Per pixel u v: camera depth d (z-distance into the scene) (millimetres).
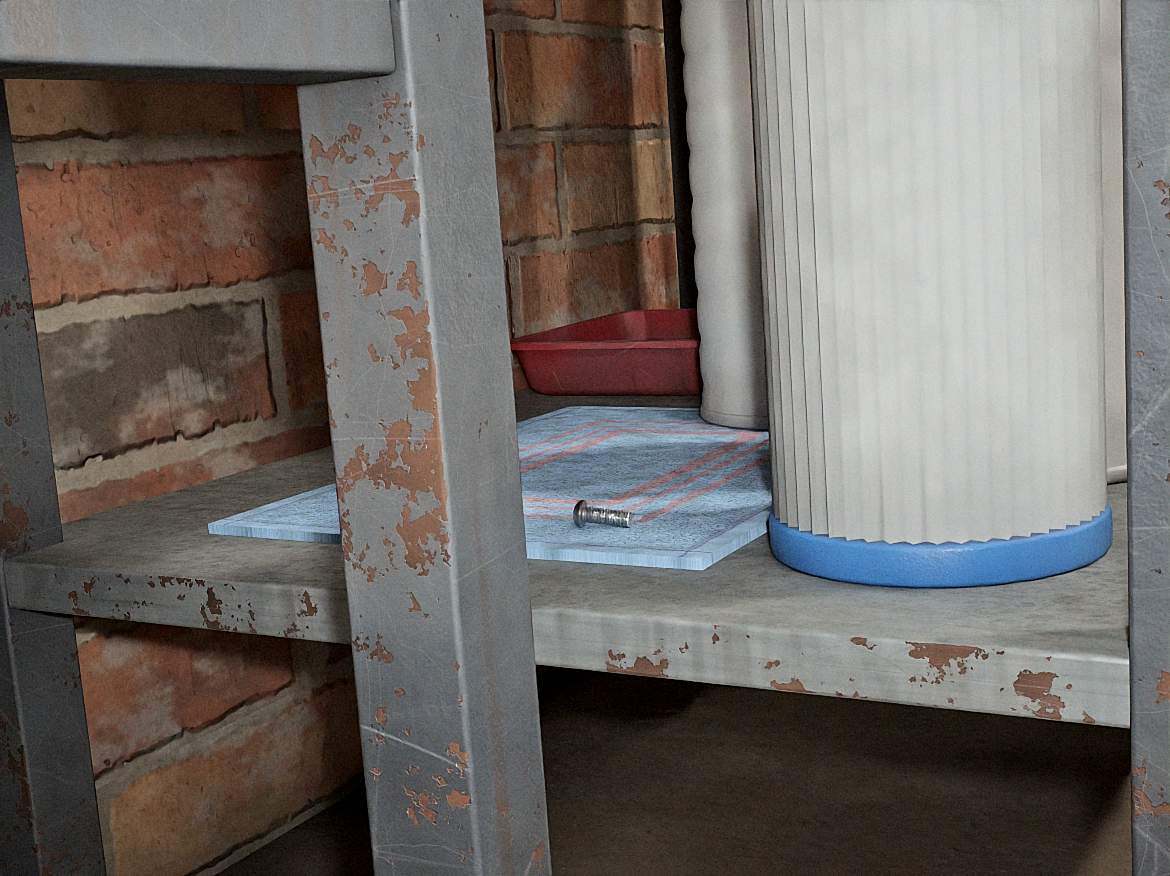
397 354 391
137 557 608
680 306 1210
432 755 409
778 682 461
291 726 890
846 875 786
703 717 1025
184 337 810
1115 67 590
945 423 481
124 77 328
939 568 484
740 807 878
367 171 386
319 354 905
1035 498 488
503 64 1066
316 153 393
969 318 474
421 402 391
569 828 866
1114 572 490
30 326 628
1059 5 470
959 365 475
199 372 820
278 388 874
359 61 362
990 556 482
